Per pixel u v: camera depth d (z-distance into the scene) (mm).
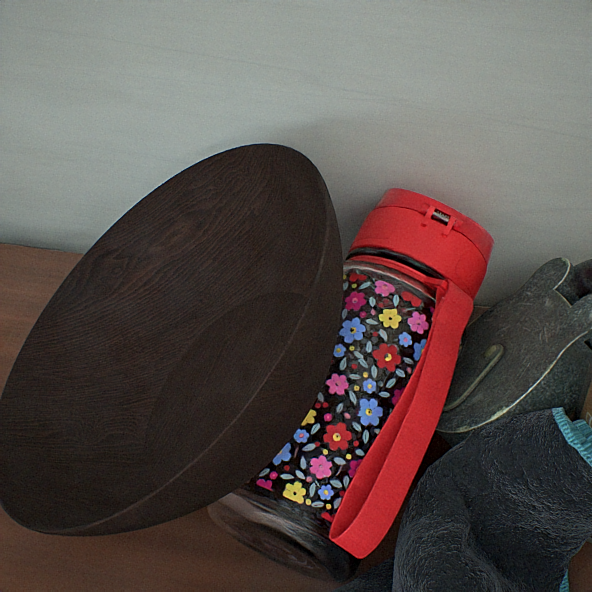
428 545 466
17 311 598
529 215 561
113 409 544
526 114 506
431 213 517
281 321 518
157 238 559
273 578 521
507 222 568
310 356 431
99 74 534
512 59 482
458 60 488
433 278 507
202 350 545
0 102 563
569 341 492
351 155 549
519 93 497
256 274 542
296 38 494
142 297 561
